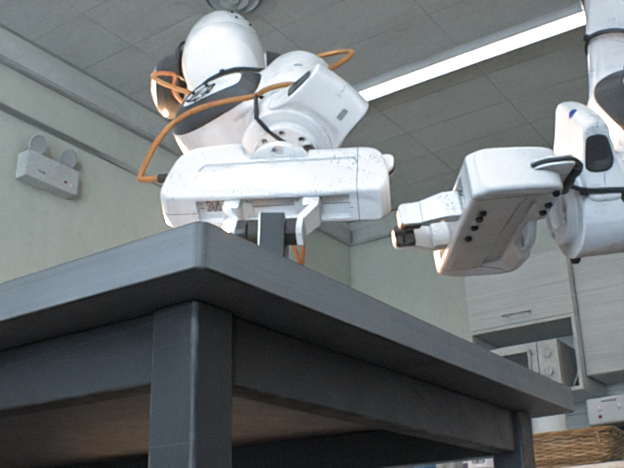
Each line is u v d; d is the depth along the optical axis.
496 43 3.797
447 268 0.777
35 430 0.842
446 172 5.154
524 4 3.611
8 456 1.033
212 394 0.434
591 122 0.660
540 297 4.482
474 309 4.682
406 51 3.932
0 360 0.532
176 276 0.410
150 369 0.453
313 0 3.558
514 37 3.755
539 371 4.391
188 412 0.421
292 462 0.923
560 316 4.387
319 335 0.519
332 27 3.742
